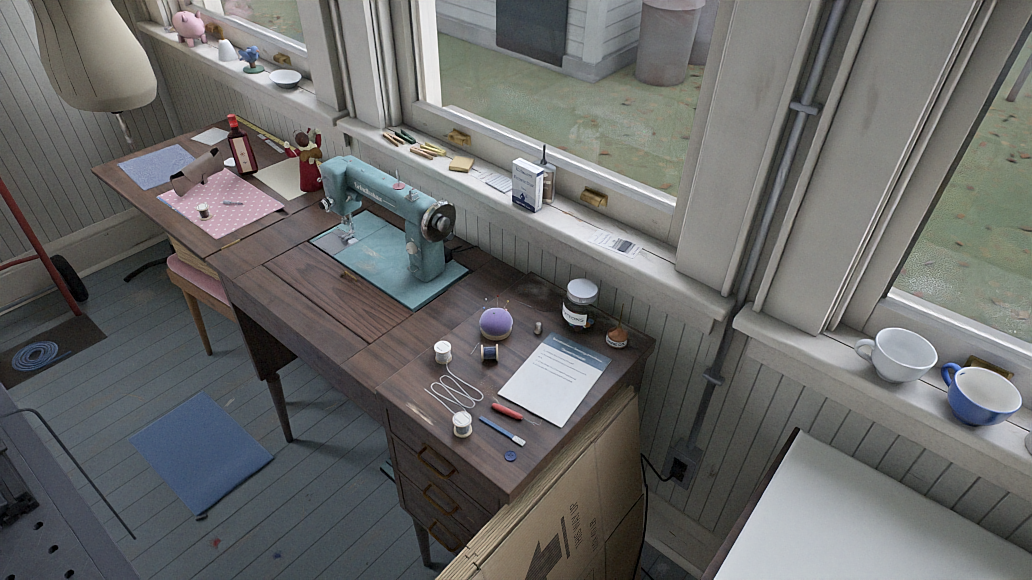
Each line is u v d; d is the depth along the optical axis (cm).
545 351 126.7
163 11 217.3
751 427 132.0
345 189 146.5
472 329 131.7
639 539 151.4
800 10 84.7
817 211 97.1
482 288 144.4
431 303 140.3
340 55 157.8
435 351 126.8
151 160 185.8
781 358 115.8
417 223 134.7
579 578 128.6
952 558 96.0
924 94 80.0
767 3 86.9
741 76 94.4
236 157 175.6
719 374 130.5
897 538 98.3
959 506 108.6
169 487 186.8
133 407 208.9
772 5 86.6
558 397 117.8
